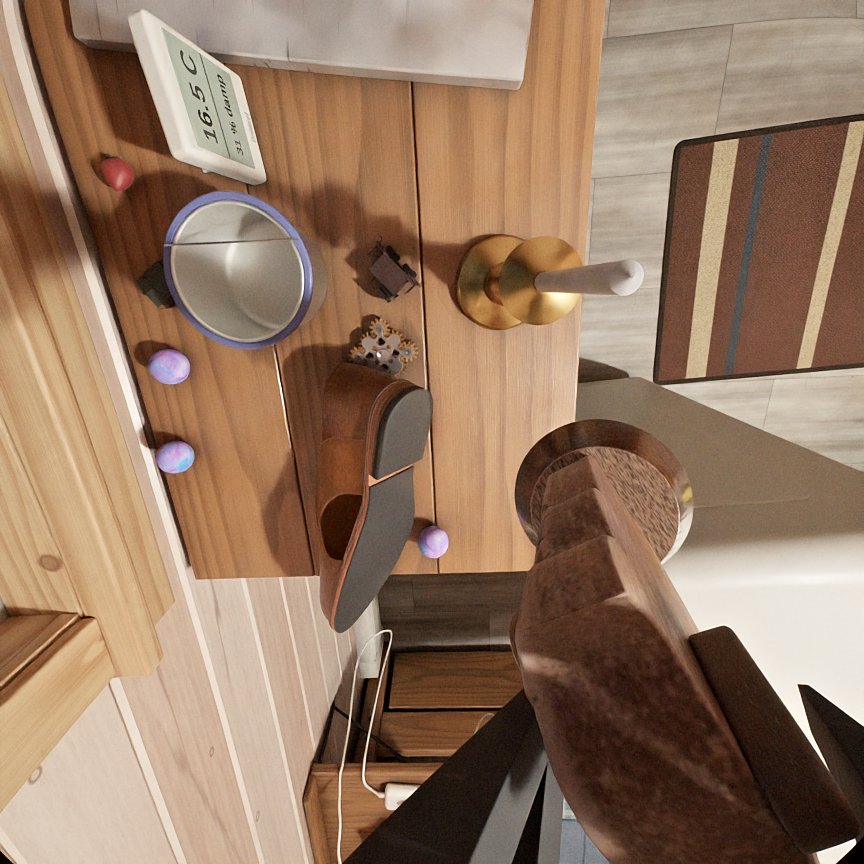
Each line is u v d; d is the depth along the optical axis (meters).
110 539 0.356
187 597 0.527
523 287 0.230
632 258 1.160
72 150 0.358
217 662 0.582
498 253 0.360
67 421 0.321
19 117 0.343
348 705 1.281
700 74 1.023
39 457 0.323
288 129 0.347
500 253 0.359
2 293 0.284
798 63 1.012
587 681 0.060
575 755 0.060
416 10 0.306
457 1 0.304
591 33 0.321
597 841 0.060
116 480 0.401
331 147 0.350
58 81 0.343
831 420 1.295
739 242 1.135
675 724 0.055
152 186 0.365
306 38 0.313
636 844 0.058
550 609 0.052
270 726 0.741
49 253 0.346
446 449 0.438
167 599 0.466
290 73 0.335
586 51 0.324
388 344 0.388
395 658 1.580
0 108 0.315
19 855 0.312
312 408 0.428
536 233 0.367
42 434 0.317
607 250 1.155
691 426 0.806
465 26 0.308
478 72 0.316
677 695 0.055
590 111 0.337
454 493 0.455
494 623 1.602
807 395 1.272
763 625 0.478
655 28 0.997
